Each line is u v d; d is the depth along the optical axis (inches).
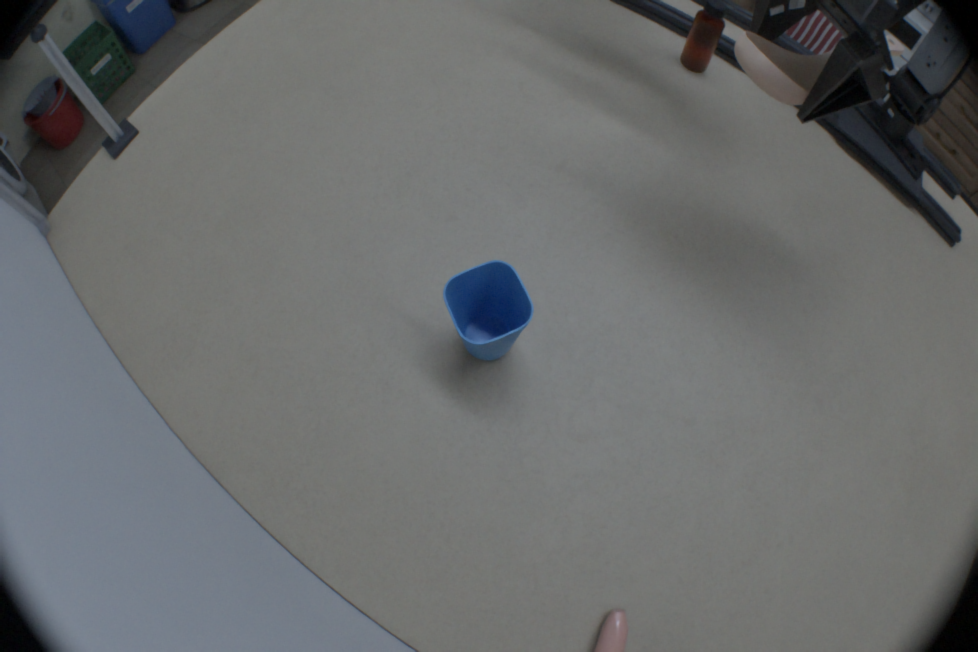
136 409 16.45
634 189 21.78
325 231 21.10
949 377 18.53
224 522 14.62
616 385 18.87
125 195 22.23
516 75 24.16
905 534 15.96
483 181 21.87
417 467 17.88
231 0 74.27
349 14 26.39
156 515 11.11
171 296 20.15
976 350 18.99
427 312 19.86
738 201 21.70
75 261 20.94
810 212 21.64
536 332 19.58
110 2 55.06
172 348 19.33
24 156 64.13
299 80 24.39
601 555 16.73
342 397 18.73
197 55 25.95
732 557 16.45
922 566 15.20
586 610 16.01
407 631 15.75
